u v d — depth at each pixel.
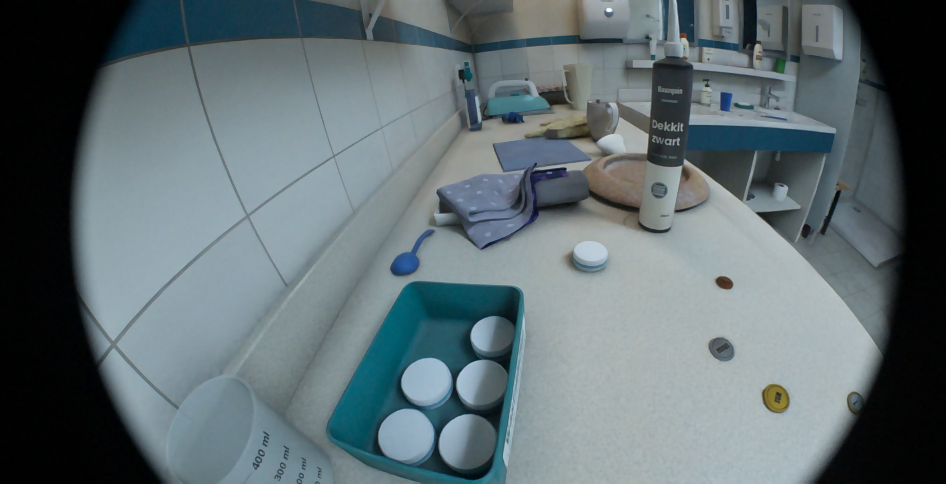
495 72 1.551
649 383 0.187
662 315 0.241
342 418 0.151
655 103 0.286
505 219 0.420
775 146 1.092
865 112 1.141
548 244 0.367
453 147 0.841
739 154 1.290
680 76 0.251
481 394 0.186
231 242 0.182
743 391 0.155
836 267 1.086
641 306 0.255
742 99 1.403
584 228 0.387
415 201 0.537
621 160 0.543
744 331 0.199
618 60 1.438
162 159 0.121
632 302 0.262
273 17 0.209
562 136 0.767
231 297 0.175
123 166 0.091
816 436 0.094
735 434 0.130
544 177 0.411
